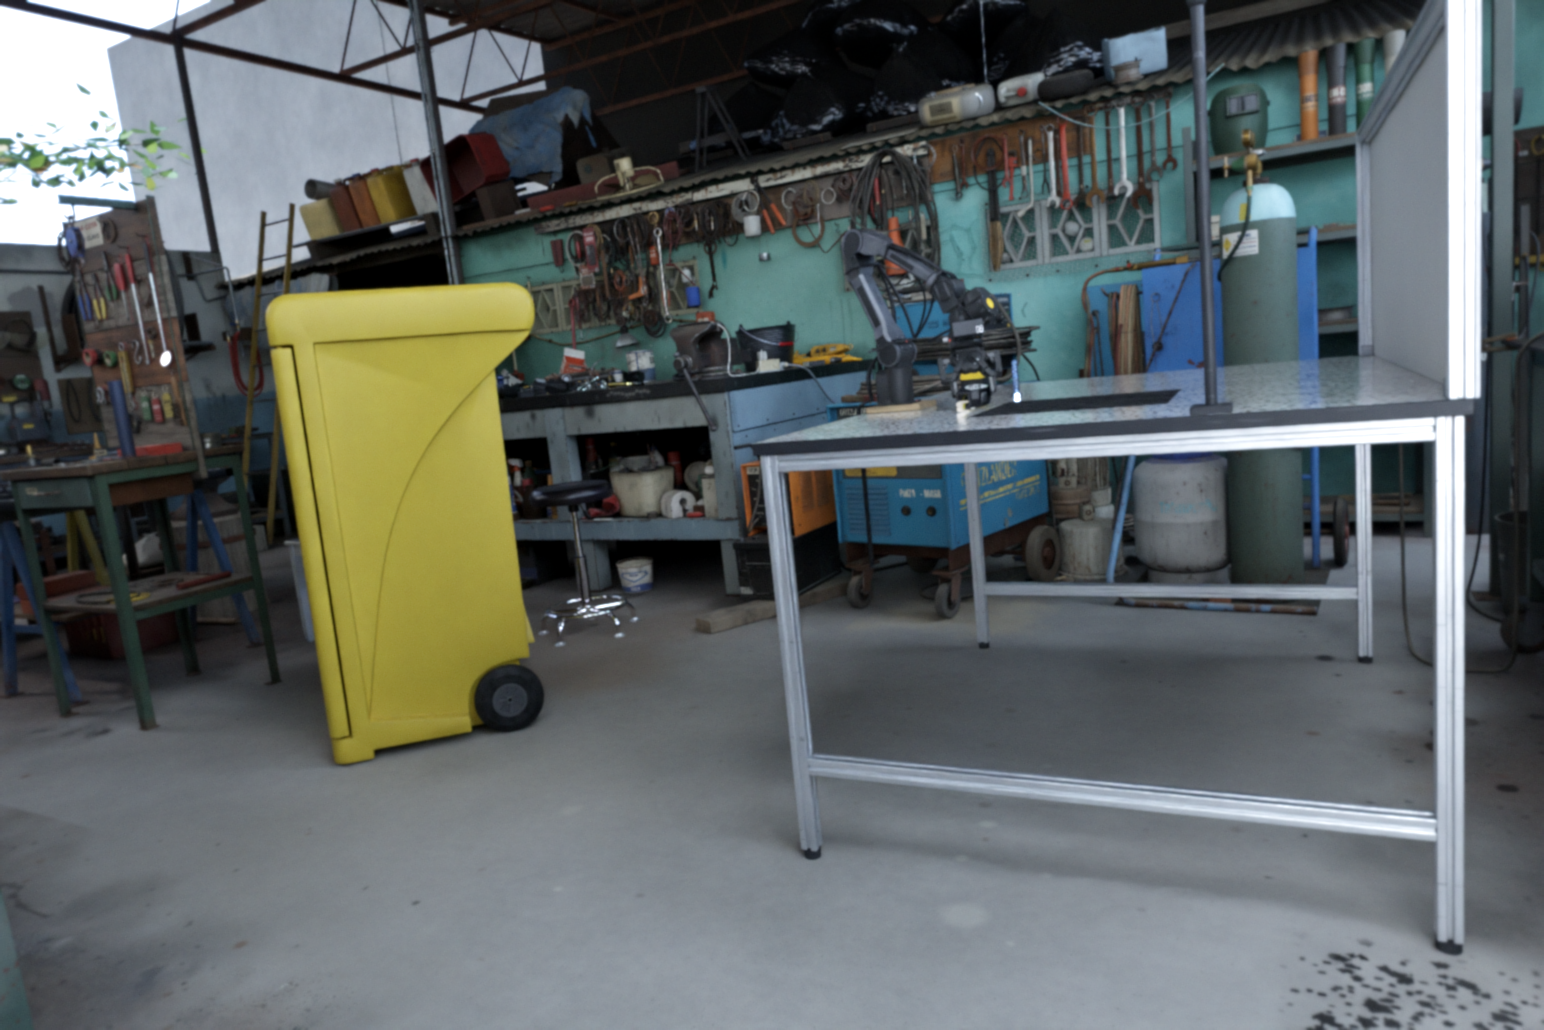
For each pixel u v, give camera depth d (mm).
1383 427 1430
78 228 3218
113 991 1795
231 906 2061
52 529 7037
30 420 6778
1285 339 3240
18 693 3947
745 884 1934
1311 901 1686
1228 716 2493
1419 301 1825
